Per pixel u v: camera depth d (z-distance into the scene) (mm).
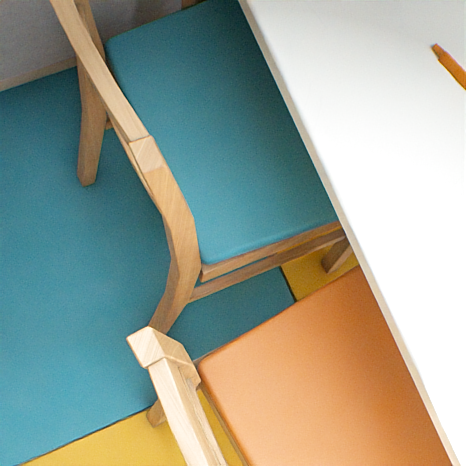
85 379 992
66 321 997
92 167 971
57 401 984
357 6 563
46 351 988
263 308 1042
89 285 1007
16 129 1013
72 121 1027
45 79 1027
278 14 552
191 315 1024
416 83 564
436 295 548
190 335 1021
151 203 1032
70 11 452
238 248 742
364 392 746
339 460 734
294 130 763
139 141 446
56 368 988
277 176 755
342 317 750
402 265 546
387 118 557
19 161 1009
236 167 749
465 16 577
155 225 1030
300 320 743
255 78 763
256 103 760
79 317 1000
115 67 742
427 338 543
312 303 747
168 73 748
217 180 745
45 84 1026
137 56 745
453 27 574
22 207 1003
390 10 567
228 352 728
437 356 543
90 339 999
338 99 552
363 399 745
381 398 748
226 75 758
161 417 916
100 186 1023
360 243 545
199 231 736
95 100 813
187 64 753
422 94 564
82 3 648
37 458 972
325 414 737
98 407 991
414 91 563
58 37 986
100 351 999
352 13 562
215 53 759
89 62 451
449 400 541
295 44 551
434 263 551
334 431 736
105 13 981
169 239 630
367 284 758
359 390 745
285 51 550
